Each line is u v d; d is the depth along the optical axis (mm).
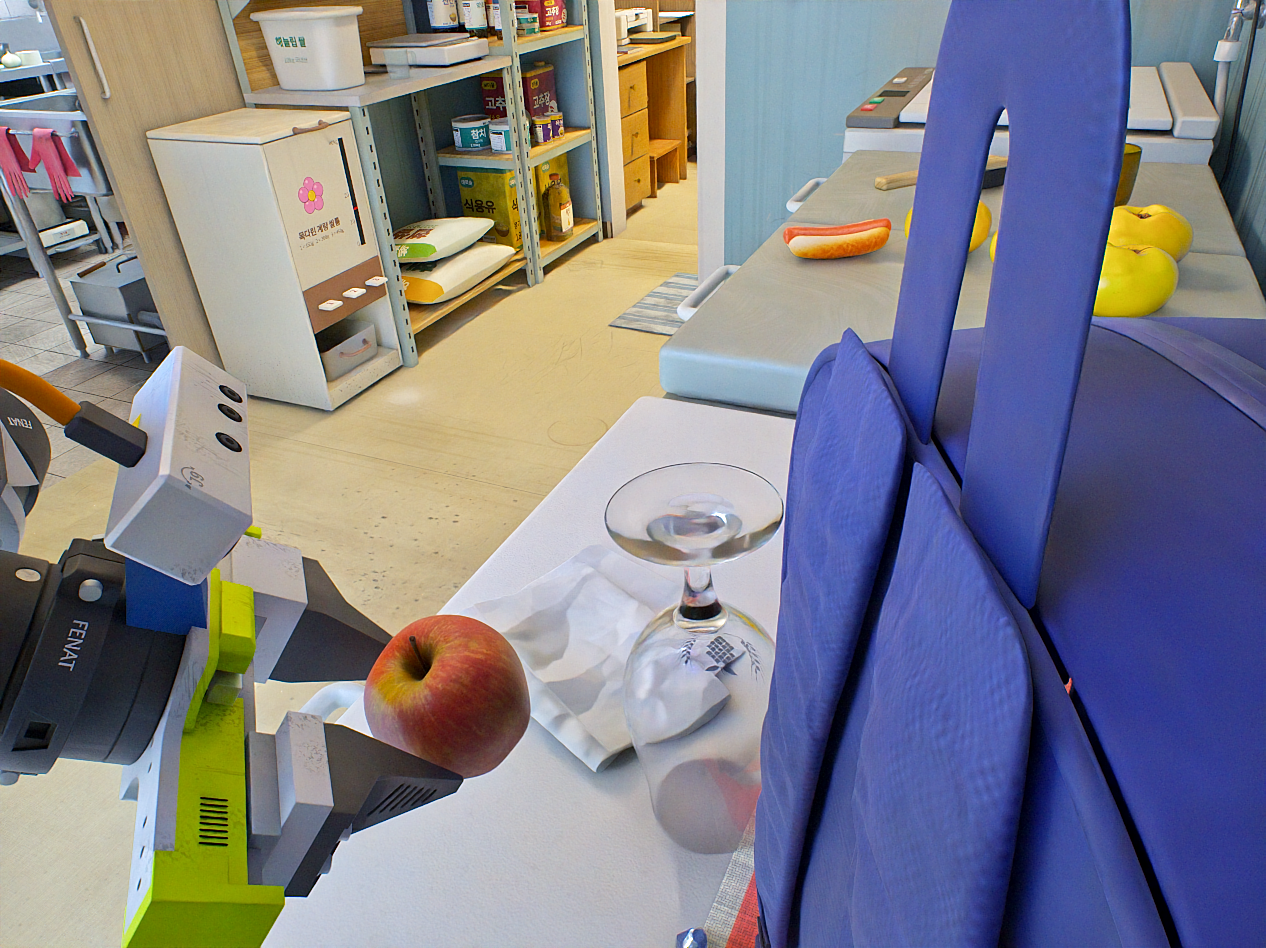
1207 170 1281
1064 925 92
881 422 137
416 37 3022
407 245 3028
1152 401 140
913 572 118
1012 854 96
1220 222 1074
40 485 301
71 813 1461
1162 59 1832
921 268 133
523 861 412
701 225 2460
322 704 529
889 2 1986
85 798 1486
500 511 2165
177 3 2404
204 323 2679
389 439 2508
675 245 3903
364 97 2472
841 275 981
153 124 2406
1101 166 79
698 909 387
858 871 131
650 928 381
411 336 2882
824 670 174
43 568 253
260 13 2479
